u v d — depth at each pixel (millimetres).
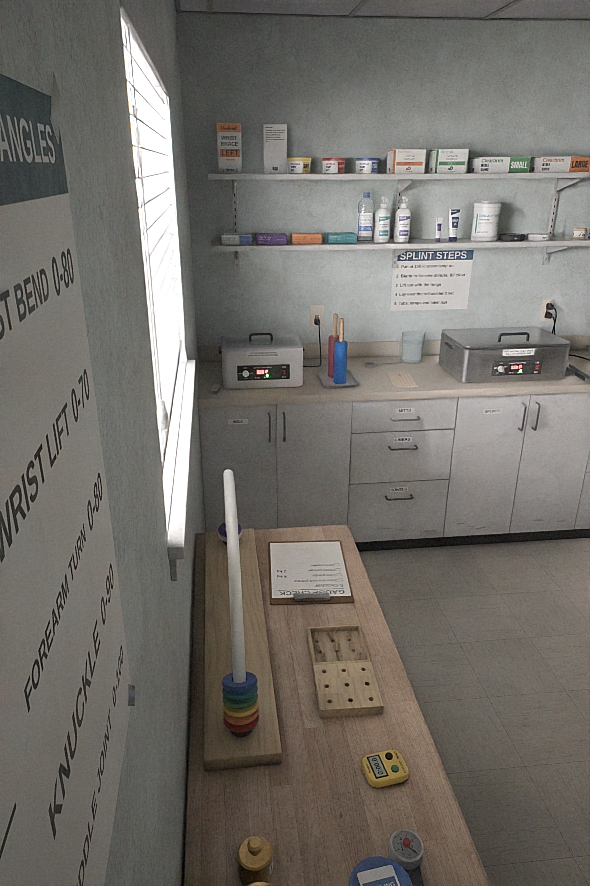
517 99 3093
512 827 1982
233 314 3335
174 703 1090
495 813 2023
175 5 2675
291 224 3193
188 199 3094
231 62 2895
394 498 3151
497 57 3013
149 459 871
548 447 3178
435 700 2440
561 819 2008
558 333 3587
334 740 1328
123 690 570
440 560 3304
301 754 1297
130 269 767
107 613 510
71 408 417
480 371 3047
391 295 3389
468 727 2325
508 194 3260
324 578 1839
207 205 3114
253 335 3011
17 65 343
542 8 2783
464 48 2983
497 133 3142
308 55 2920
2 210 299
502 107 3099
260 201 3135
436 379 3117
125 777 573
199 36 2844
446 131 3111
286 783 1237
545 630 2811
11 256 309
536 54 3028
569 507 3333
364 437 3040
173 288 1818
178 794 1097
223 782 1239
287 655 1556
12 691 282
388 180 3166
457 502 3243
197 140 3000
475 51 2993
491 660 2638
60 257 408
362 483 3143
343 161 2931
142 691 704
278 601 1743
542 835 1960
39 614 326
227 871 1086
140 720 680
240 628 1286
